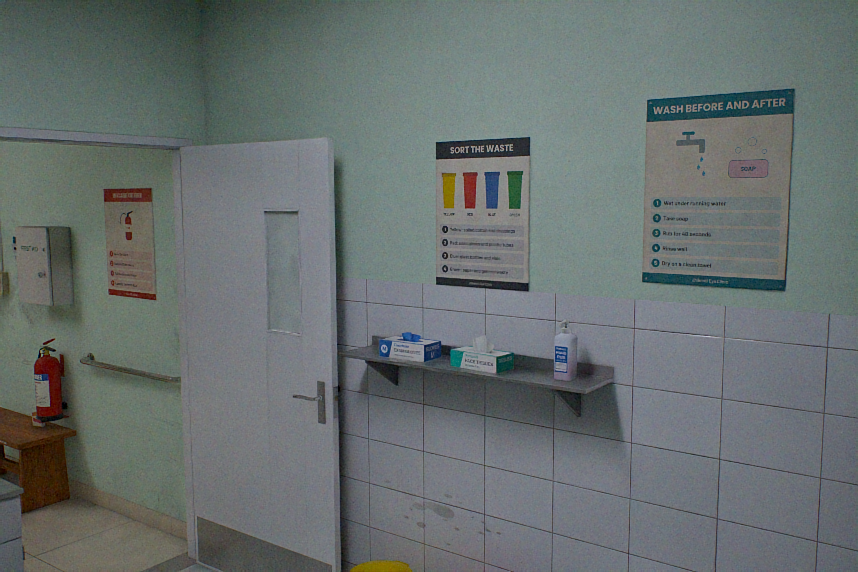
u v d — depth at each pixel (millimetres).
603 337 2826
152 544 4353
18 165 5108
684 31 2562
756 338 2518
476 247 3102
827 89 2335
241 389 3773
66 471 4988
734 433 2586
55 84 3377
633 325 2756
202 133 3985
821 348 2409
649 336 2725
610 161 2751
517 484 3097
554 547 3025
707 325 2605
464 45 3054
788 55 2388
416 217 3267
